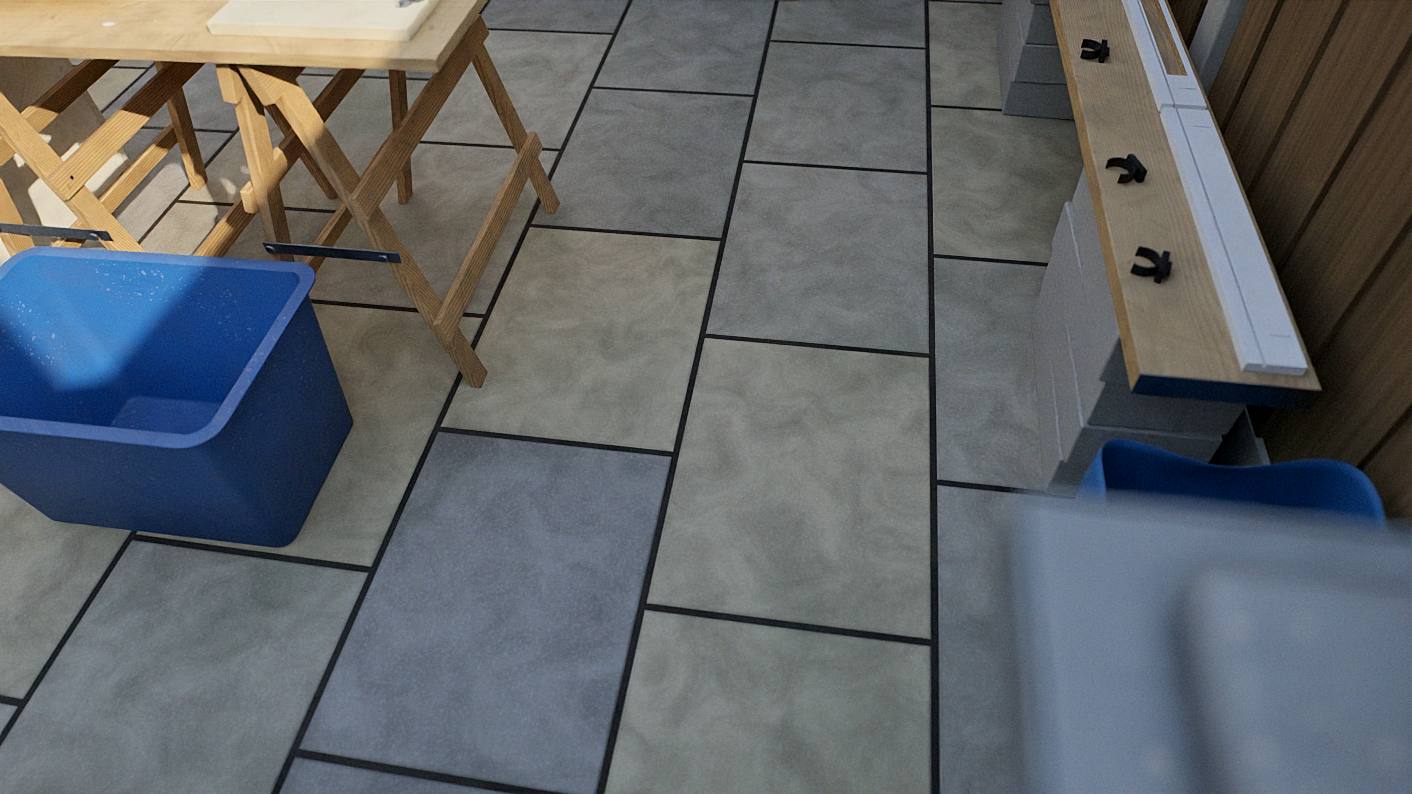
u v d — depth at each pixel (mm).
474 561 1476
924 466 1571
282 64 1178
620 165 2198
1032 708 286
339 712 1314
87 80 1730
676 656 1356
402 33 1163
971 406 1657
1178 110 1476
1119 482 1152
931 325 1800
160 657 1380
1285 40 1415
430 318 1592
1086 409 1364
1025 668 296
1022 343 1758
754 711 1296
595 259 1968
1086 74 1588
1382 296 1122
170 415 1705
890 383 1700
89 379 1641
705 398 1692
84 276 1517
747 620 1392
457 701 1320
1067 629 303
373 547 1501
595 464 1599
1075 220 1525
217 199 2170
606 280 1921
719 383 1716
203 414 1704
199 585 1463
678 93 2408
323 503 1563
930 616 1385
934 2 2705
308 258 1717
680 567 1456
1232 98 1599
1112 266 1270
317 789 1241
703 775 1239
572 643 1375
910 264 1922
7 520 1561
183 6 1272
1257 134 1488
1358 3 1230
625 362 1761
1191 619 283
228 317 1540
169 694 1340
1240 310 1163
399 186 2086
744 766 1245
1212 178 1351
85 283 1529
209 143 2336
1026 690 292
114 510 1470
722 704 1304
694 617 1398
